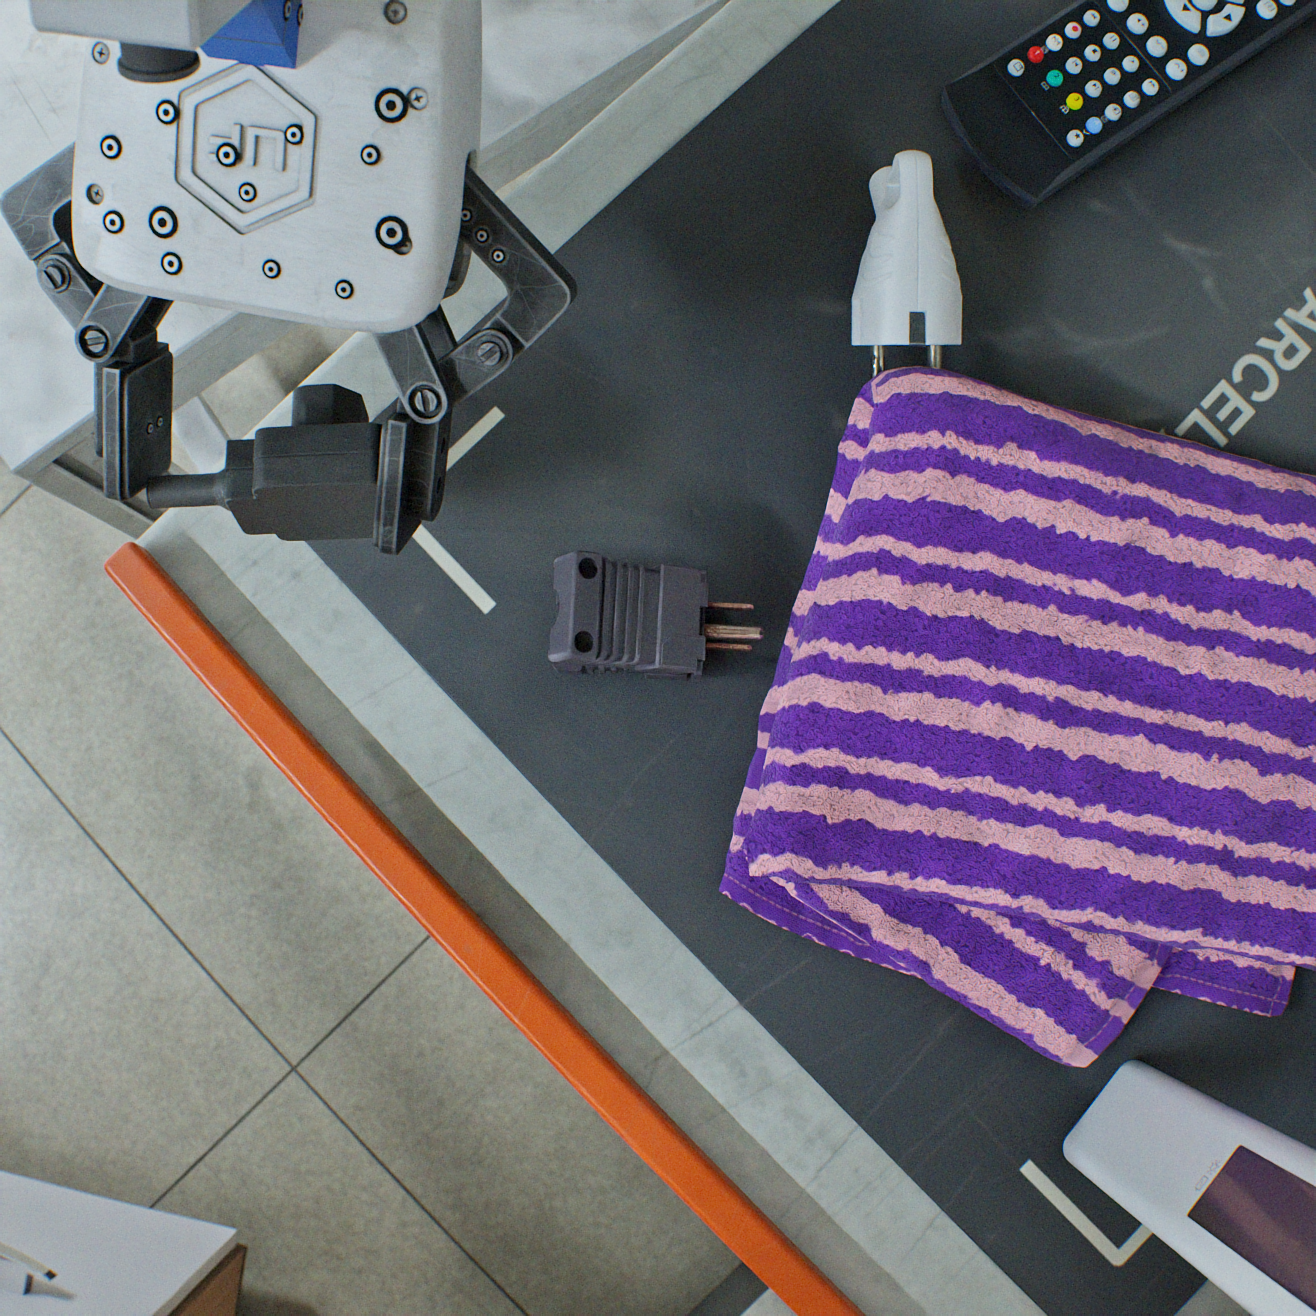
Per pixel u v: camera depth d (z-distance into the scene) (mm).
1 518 1243
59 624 1230
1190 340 438
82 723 1218
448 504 429
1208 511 398
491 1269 1156
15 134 613
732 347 436
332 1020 1185
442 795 419
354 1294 1152
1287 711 395
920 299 398
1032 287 440
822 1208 403
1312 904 399
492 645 423
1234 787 390
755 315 438
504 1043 1183
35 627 1229
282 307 321
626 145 448
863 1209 403
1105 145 426
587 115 654
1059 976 394
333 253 314
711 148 446
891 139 447
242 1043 1181
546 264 332
